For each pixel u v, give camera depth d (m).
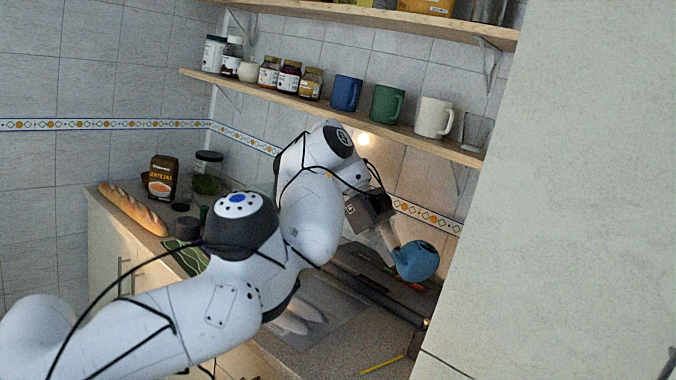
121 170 1.514
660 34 0.462
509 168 0.607
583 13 0.516
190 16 1.513
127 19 1.328
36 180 1.265
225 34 1.657
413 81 1.174
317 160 0.901
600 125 0.522
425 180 1.186
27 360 0.383
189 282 0.499
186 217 1.224
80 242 1.466
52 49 1.170
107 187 1.336
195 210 1.424
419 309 1.035
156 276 1.130
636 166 0.499
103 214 1.275
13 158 1.184
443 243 1.171
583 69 0.526
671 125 0.467
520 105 0.586
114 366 0.419
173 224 1.280
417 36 1.150
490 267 0.640
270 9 1.311
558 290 0.577
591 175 0.536
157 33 1.435
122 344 0.428
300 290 1.089
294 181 0.739
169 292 0.480
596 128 0.525
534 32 0.560
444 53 1.107
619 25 0.490
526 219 0.598
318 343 0.892
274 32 1.486
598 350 0.546
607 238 0.530
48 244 1.365
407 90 1.189
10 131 1.150
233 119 1.673
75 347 0.406
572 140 0.547
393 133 0.984
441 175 1.154
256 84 1.417
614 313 0.530
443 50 1.108
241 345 0.915
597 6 0.504
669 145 0.471
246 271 0.535
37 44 1.130
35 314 0.456
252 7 1.353
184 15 1.492
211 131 1.773
